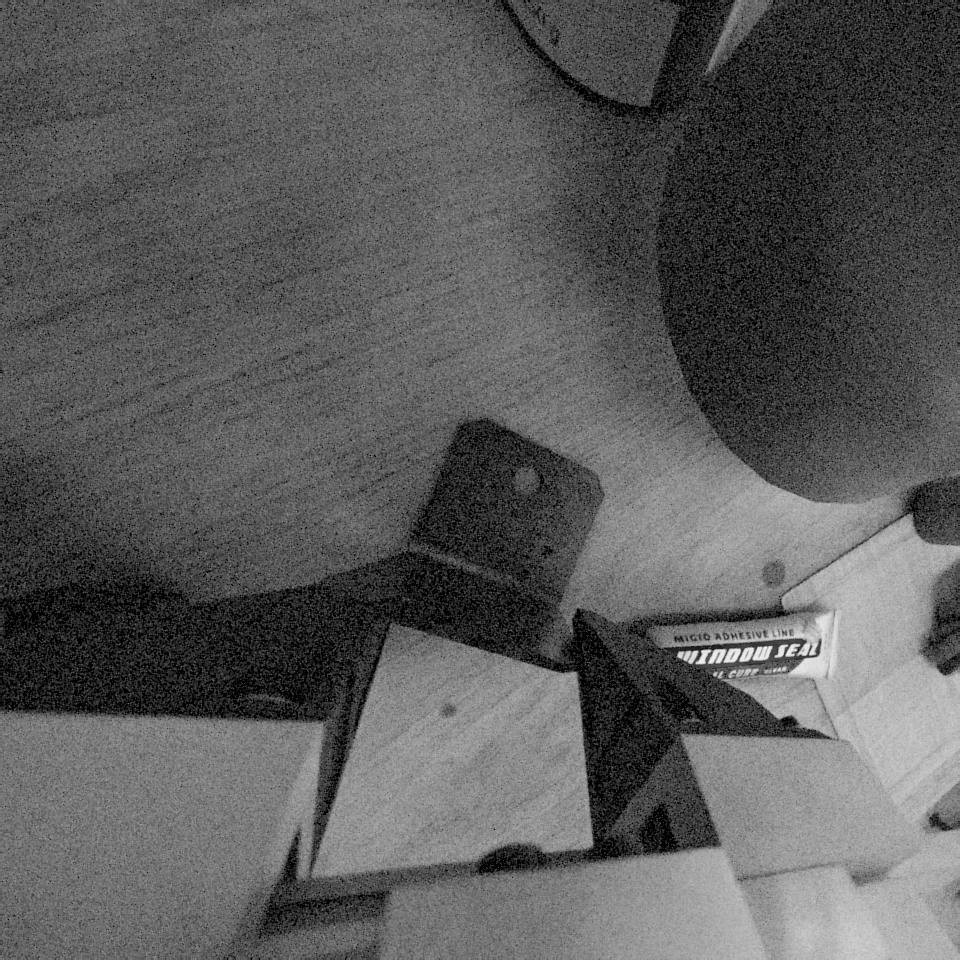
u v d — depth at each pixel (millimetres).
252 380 126
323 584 79
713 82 104
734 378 109
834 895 51
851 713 222
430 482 145
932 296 75
